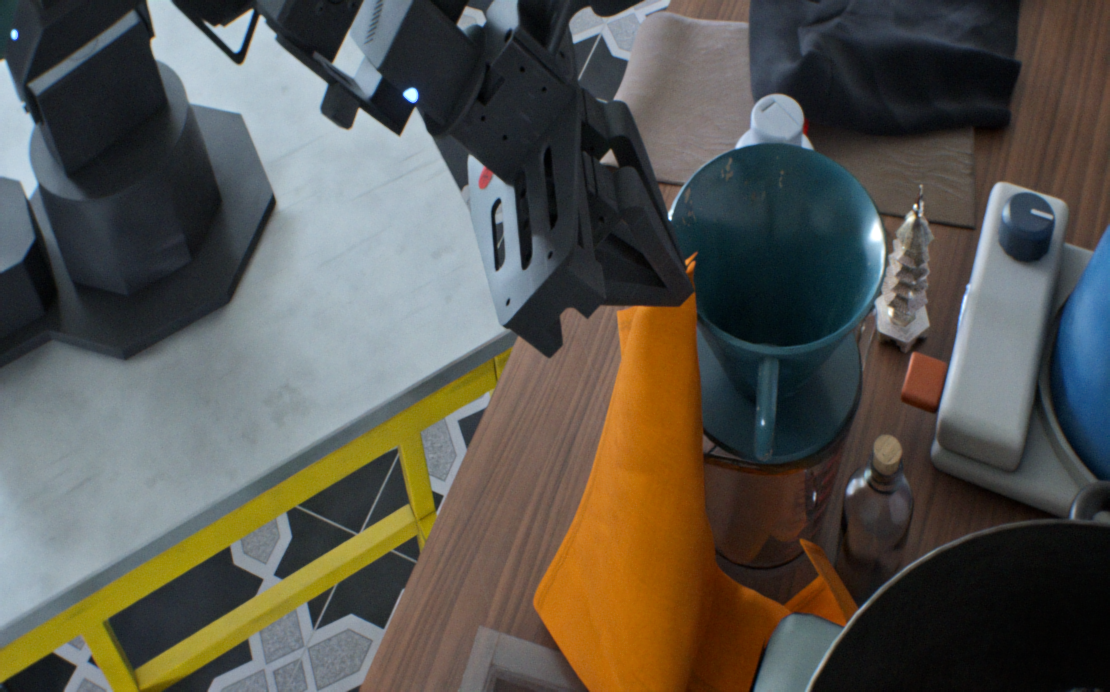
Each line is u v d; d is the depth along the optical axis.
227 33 1.107
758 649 0.738
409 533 1.753
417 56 0.488
